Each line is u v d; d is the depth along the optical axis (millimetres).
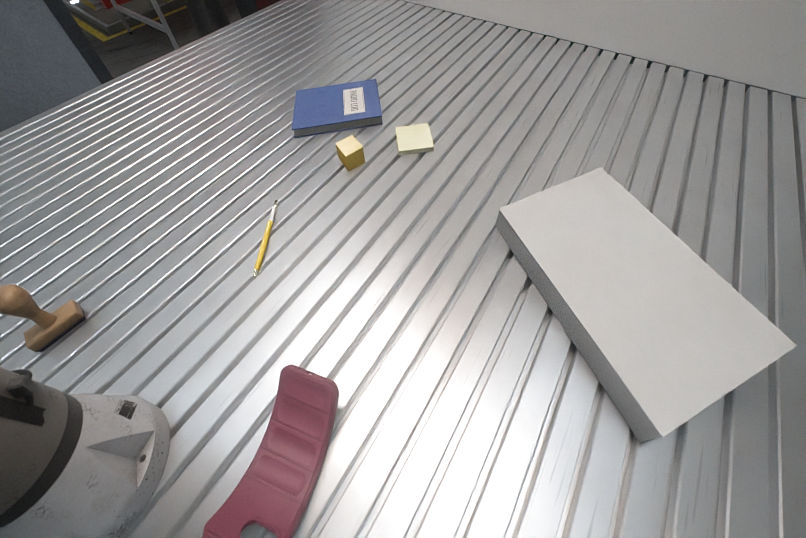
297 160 561
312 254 438
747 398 307
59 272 446
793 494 264
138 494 274
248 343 370
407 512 272
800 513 258
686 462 281
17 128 679
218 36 912
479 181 503
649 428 276
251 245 454
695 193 463
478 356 345
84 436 243
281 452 292
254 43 869
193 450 310
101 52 2962
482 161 531
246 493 267
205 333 379
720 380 287
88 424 249
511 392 322
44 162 601
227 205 508
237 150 596
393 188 518
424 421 323
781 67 578
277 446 295
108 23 4803
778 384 313
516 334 357
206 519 277
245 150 587
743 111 571
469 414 325
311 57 798
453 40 808
